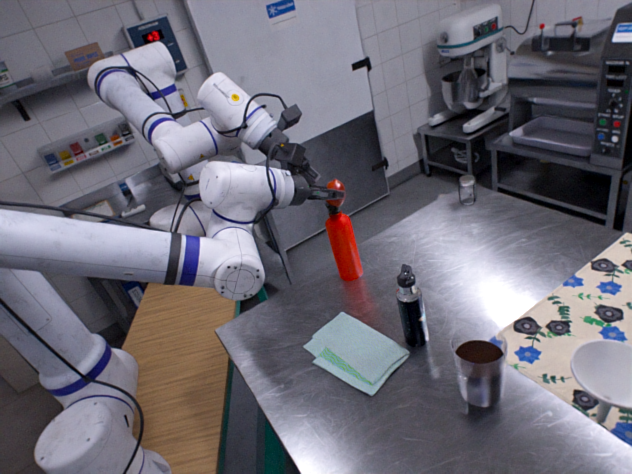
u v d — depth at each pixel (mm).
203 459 1086
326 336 1124
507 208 1401
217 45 2421
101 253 727
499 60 3060
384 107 3275
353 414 920
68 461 843
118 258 738
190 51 2445
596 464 724
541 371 890
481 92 3000
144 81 1486
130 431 993
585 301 1010
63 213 2400
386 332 1089
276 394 1016
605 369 648
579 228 1230
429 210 1510
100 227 746
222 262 798
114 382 1037
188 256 782
